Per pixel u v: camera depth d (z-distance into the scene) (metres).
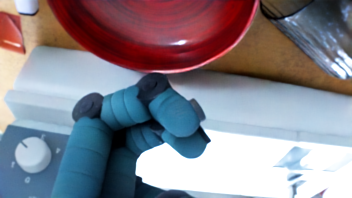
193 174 0.323
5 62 0.302
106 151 0.084
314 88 0.308
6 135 0.217
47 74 0.239
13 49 0.273
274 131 0.246
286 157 0.277
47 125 0.234
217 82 0.268
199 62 0.210
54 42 0.273
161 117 0.081
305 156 0.273
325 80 0.295
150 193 0.096
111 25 0.224
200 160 0.288
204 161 0.289
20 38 0.263
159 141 0.096
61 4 0.182
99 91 0.238
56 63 0.249
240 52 0.271
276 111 0.259
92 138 0.082
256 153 0.267
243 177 0.323
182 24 0.227
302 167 0.297
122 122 0.089
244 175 0.318
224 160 0.284
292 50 0.263
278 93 0.274
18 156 0.195
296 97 0.275
